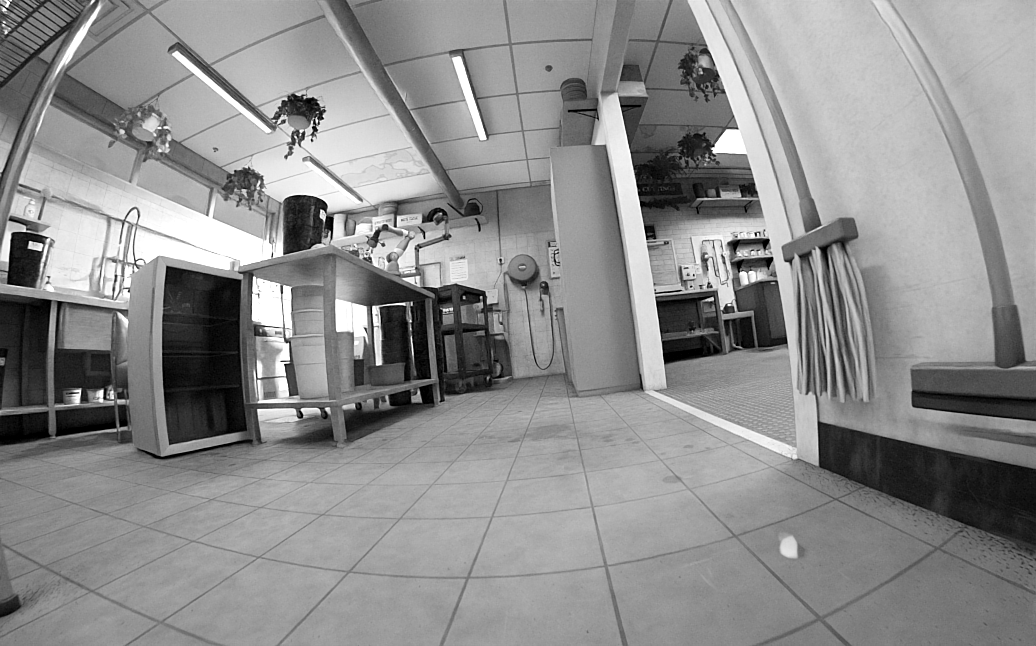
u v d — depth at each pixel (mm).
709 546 410
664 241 4308
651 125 3543
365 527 522
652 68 2634
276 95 1998
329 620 263
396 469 890
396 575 381
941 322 318
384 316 2493
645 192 4843
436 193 4492
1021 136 173
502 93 2776
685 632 258
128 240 1500
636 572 380
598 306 2212
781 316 4021
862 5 308
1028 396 169
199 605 211
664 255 4758
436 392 2358
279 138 2511
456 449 1108
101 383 1205
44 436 656
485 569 411
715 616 272
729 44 677
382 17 1685
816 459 579
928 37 236
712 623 263
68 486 344
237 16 1194
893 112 332
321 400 1178
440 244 4553
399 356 2485
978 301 261
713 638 241
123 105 1230
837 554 309
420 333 2492
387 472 860
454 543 485
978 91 204
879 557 272
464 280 4517
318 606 283
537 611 318
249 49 1473
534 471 842
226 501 532
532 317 4522
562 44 2285
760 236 4703
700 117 3416
